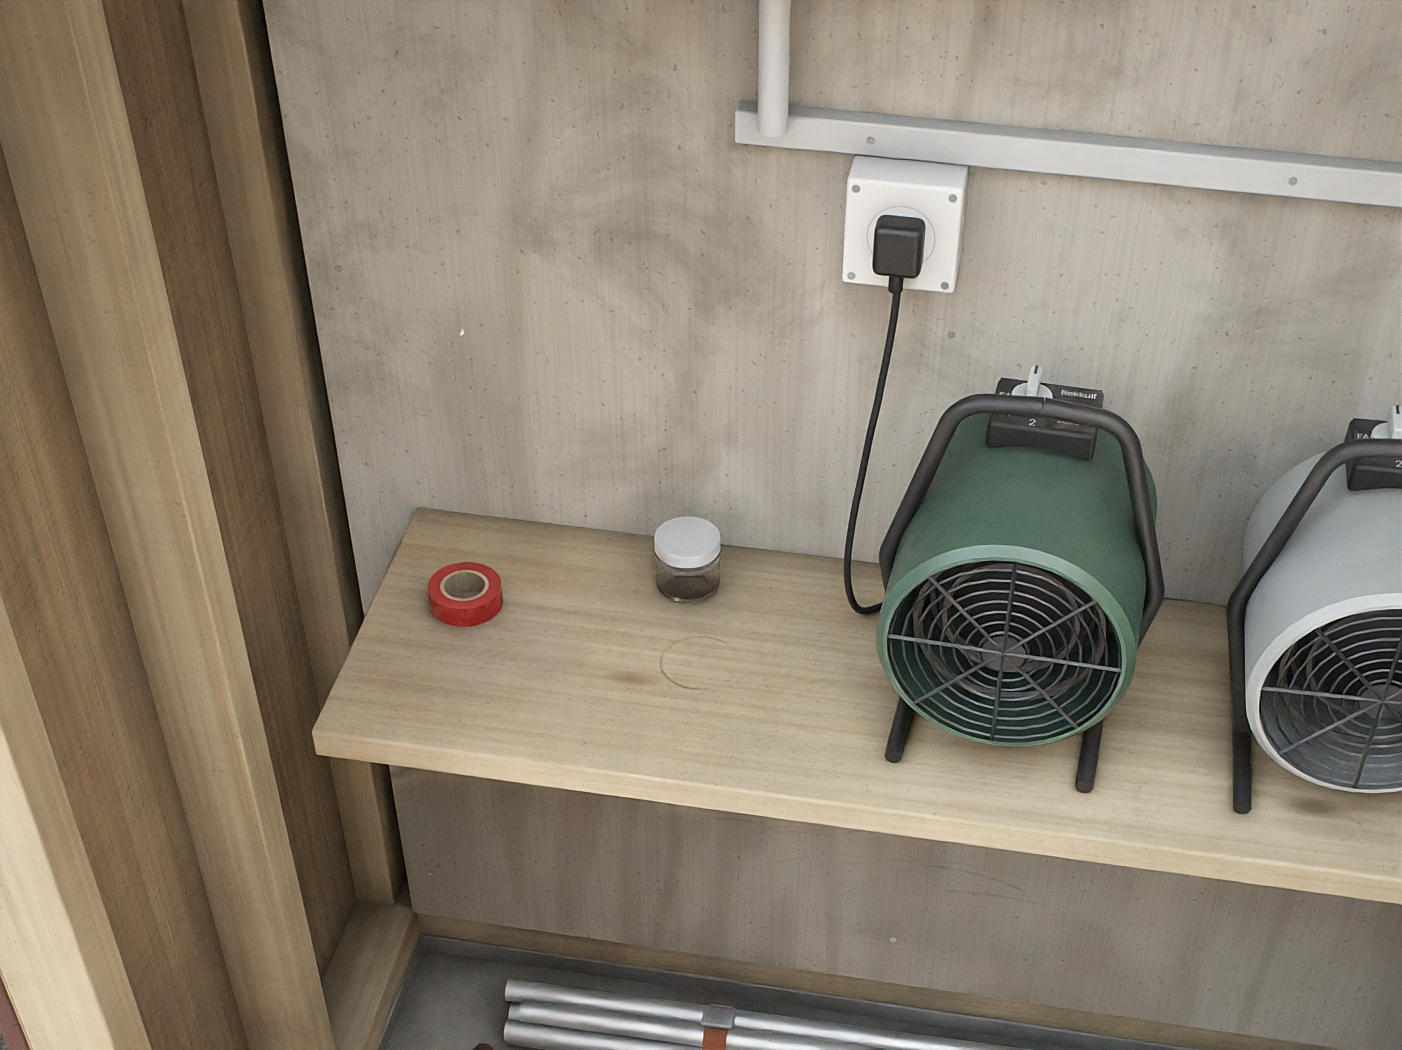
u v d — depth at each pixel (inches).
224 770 68.20
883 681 66.93
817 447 68.01
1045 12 56.16
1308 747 62.09
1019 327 63.35
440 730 65.41
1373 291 60.29
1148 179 58.34
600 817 83.16
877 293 63.42
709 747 64.90
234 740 67.03
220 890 72.94
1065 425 59.74
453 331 67.38
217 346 67.34
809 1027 86.07
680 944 88.06
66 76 50.50
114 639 62.88
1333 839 62.27
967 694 63.79
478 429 70.10
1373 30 54.87
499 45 59.83
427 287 66.33
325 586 77.39
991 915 83.03
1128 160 58.04
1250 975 82.73
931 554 58.24
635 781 64.23
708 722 65.65
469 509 72.74
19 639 56.95
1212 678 67.03
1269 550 59.41
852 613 69.16
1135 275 61.35
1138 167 58.14
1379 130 56.79
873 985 88.36
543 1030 87.03
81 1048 60.87
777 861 83.09
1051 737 62.09
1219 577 68.78
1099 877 80.27
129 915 66.92
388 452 71.56
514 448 70.40
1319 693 58.61
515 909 88.43
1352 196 57.58
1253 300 61.22
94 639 61.53
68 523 58.83
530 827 84.40
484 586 69.35
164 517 60.49
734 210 62.28
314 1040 78.96
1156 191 59.30
